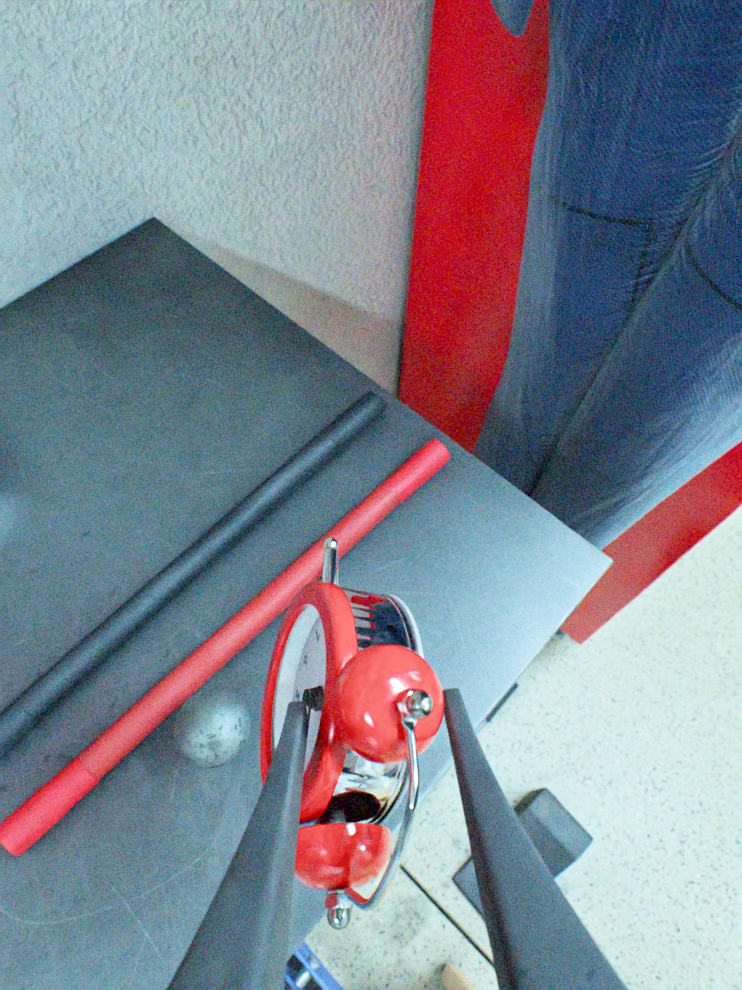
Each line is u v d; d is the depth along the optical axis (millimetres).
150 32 387
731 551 1321
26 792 283
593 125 390
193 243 515
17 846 261
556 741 1141
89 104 386
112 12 364
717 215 371
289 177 548
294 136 524
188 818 278
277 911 92
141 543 341
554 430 620
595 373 544
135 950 255
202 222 508
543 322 517
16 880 267
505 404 644
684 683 1191
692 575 1295
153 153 438
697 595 1274
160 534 344
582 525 659
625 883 1037
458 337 797
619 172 394
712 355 426
